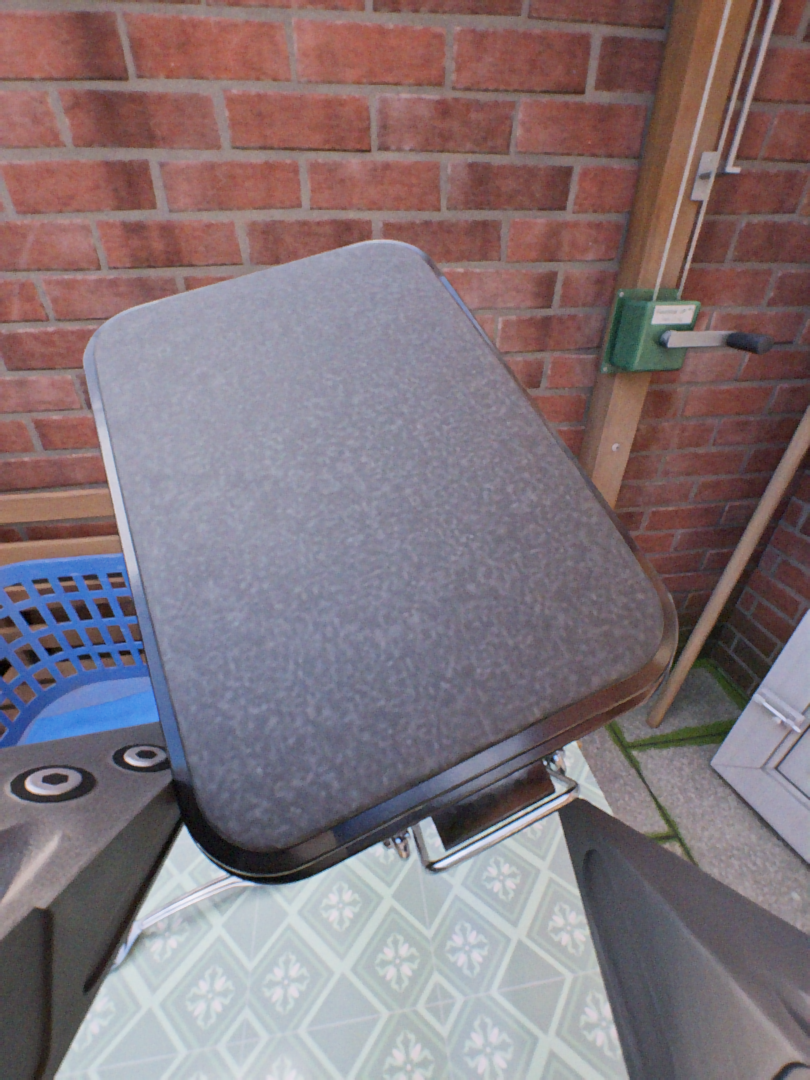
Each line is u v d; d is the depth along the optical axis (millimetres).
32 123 615
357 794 57
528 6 620
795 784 962
